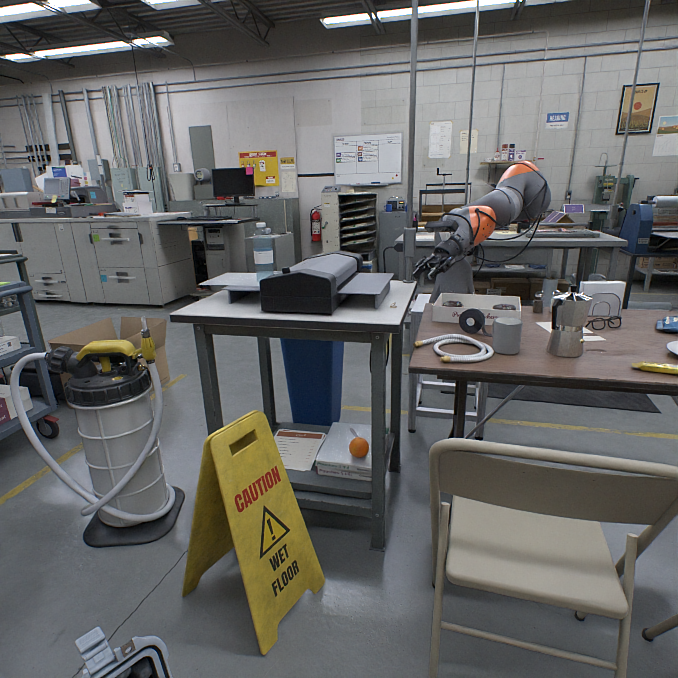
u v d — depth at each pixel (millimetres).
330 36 5766
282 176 6463
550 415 2499
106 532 1677
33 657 1260
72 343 2763
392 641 1278
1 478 2071
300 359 2123
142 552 1620
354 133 6067
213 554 1475
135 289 5059
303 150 6298
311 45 5852
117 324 4493
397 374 1889
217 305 1529
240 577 1504
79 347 2535
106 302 5211
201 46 6181
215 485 1310
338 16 4847
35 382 2853
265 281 1376
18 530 1744
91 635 722
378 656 1238
